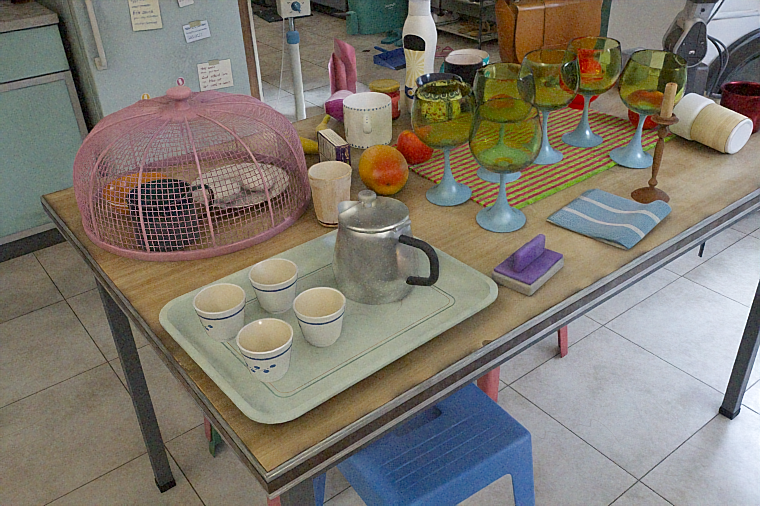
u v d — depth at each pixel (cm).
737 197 113.8
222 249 103.9
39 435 177.1
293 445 72.1
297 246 101.1
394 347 84.1
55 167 242.1
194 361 83.9
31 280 237.9
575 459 164.2
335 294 85.4
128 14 222.1
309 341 84.1
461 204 115.3
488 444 110.4
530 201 114.4
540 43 157.9
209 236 109.2
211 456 168.9
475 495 156.5
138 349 204.5
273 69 430.7
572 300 92.5
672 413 175.7
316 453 72.4
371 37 485.5
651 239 103.8
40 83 228.1
